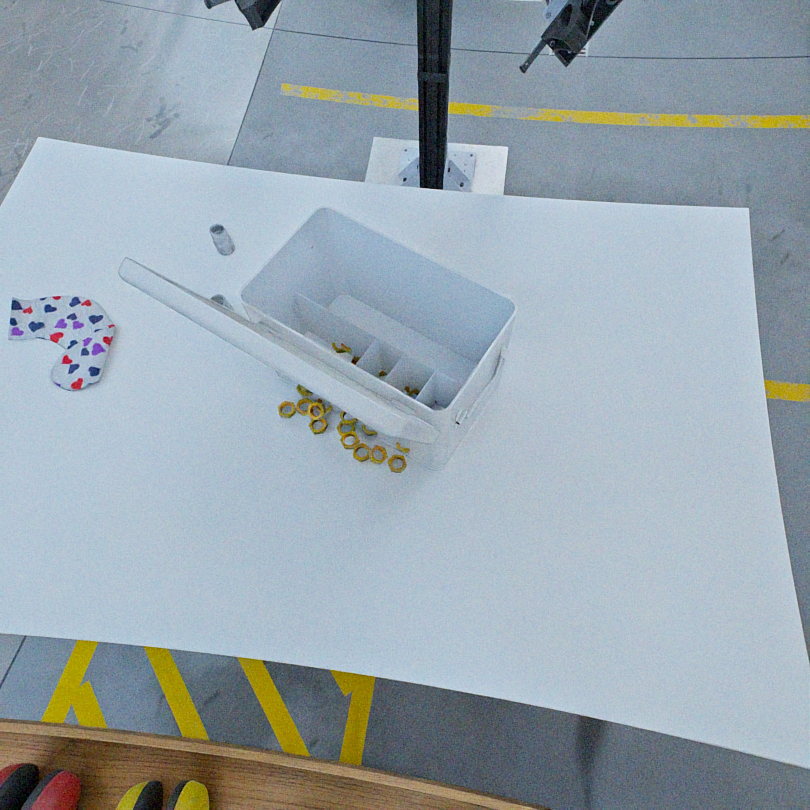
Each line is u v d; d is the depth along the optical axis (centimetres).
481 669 73.3
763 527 80.3
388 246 80.0
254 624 76.1
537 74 238.7
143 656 149.4
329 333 90.5
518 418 87.9
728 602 76.3
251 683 145.9
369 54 246.0
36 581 79.4
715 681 72.6
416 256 78.0
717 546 79.3
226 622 76.3
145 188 109.0
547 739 139.7
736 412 87.6
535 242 102.4
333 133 228.2
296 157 223.2
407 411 71.1
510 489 83.1
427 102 126.4
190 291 67.9
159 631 76.2
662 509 81.5
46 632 76.7
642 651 74.0
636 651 74.0
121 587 78.7
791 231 201.8
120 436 88.0
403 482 83.8
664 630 75.0
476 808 92.4
